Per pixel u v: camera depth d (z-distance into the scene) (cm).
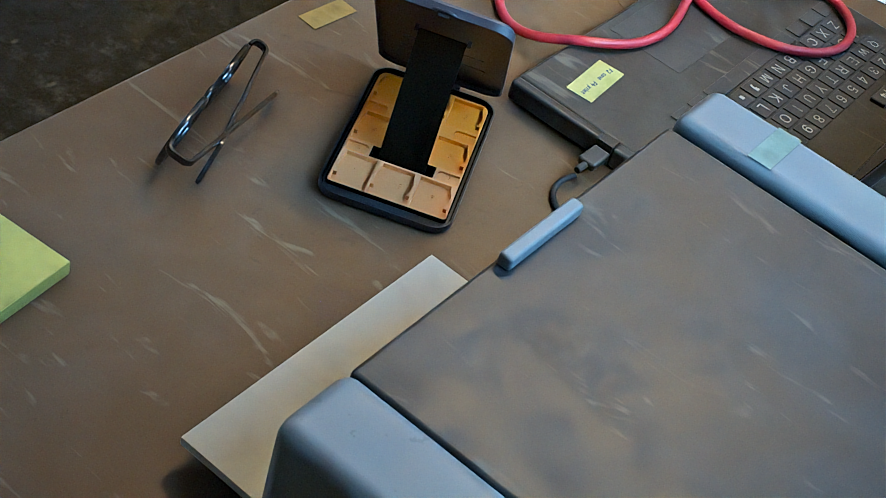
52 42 216.5
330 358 80.3
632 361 62.5
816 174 74.2
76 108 93.6
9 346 78.7
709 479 58.7
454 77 94.0
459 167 97.6
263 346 82.7
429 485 54.5
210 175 91.9
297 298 86.0
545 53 109.8
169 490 74.4
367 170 95.3
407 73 94.3
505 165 99.2
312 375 79.1
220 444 74.5
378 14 93.6
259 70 96.1
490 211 95.5
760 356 64.5
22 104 205.3
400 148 95.7
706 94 107.2
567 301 64.2
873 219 72.6
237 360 81.6
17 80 208.7
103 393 77.8
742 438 60.7
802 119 107.7
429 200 94.5
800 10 118.9
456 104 102.5
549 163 100.5
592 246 67.2
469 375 59.8
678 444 59.7
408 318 83.8
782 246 70.4
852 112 109.9
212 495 74.8
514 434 58.1
